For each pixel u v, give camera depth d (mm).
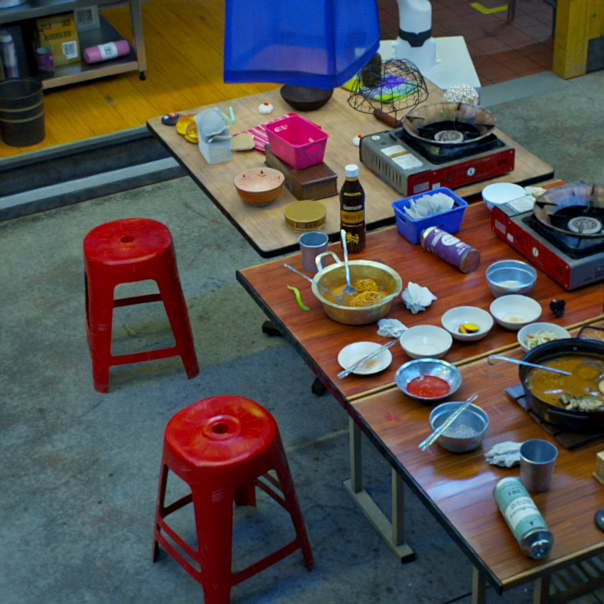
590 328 3348
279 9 1954
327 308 3397
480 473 2910
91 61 5783
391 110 4381
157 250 4288
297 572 3724
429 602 3615
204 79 5870
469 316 3373
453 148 4010
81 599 3673
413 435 3024
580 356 3170
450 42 5029
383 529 3815
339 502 3954
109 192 5574
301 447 4169
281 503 3791
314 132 3967
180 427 3536
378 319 3397
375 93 4456
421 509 3917
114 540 3858
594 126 5928
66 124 5544
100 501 3998
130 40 6265
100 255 4279
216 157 4108
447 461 2946
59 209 5488
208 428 3527
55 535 3886
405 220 3777
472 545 2729
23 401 4421
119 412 4351
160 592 3682
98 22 6130
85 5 5603
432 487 2878
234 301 4870
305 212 3758
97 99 5737
